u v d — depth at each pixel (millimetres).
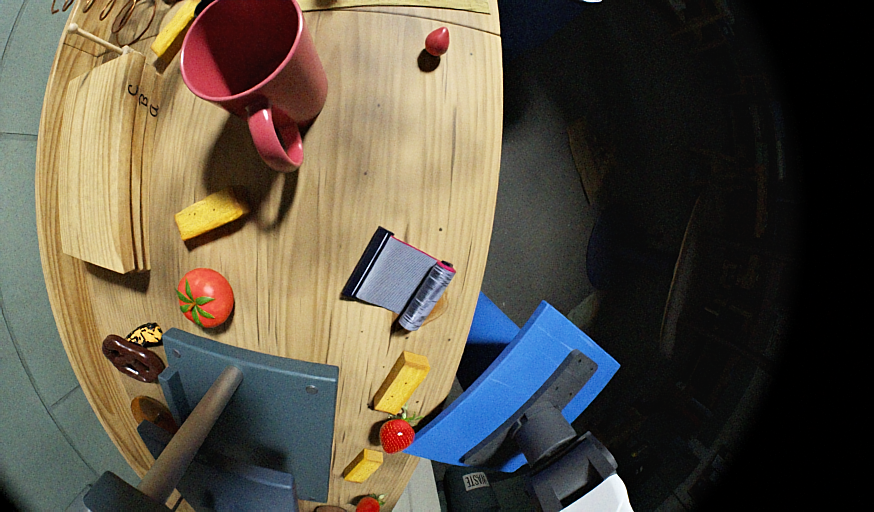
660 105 906
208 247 229
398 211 218
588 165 990
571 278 1085
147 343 230
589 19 881
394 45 200
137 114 183
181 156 219
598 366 199
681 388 929
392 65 202
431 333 231
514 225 1065
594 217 1040
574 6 338
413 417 225
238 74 184
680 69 817
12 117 106
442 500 1134
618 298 1090
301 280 229
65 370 186
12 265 126
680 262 417
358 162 214
